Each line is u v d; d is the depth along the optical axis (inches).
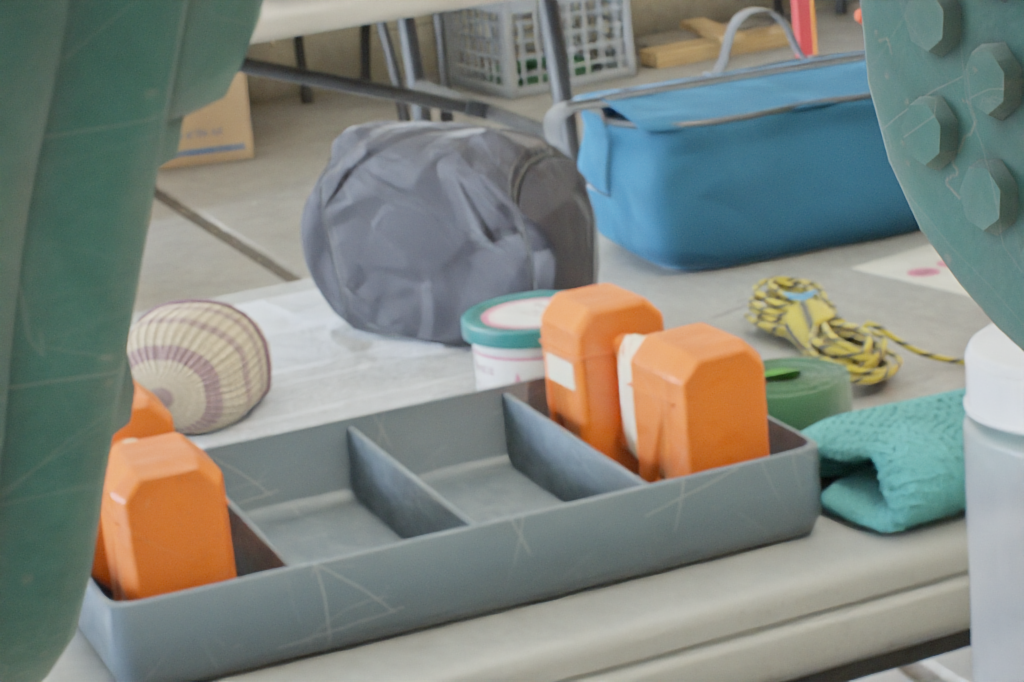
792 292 53.91
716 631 39.58
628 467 44.74
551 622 39.41
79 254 2.28
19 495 2.46
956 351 50.61
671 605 39.59
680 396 40.84
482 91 239.40
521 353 47.71
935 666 106.84
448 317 53.60
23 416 2.39
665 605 39.61
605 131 58.02
